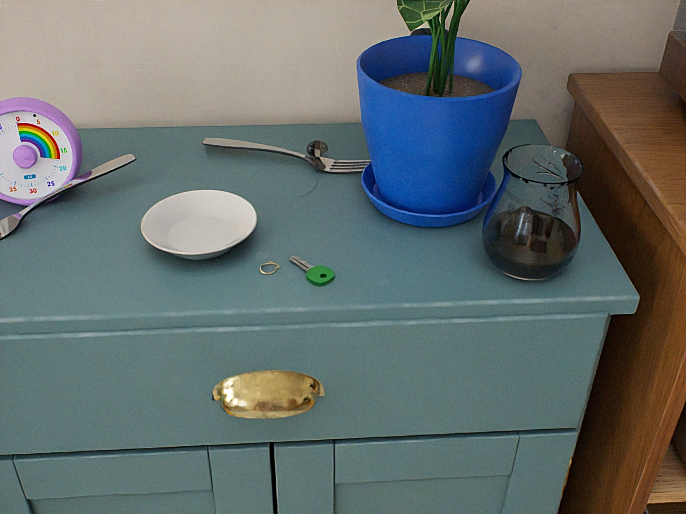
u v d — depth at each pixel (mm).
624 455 872
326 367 728
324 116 1001
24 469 777
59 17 904
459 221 793
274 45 942
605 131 857
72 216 802
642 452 826
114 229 784
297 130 961
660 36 972
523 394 768
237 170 881
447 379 748
